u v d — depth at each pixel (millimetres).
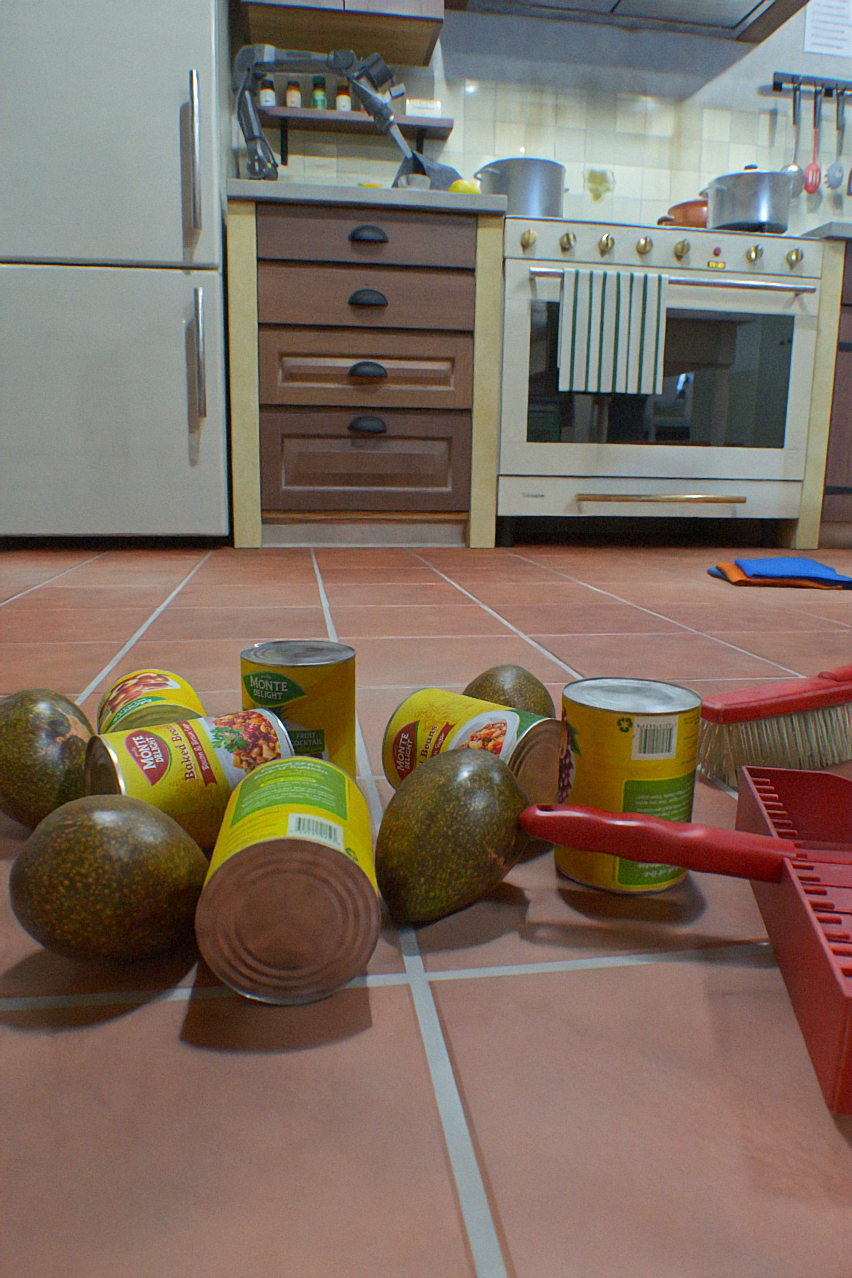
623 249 2258
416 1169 280
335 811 391
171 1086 315
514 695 610
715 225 2413
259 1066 327
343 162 2660
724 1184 274
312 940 359
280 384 2204
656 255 2274
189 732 489
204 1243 250
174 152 1986
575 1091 317
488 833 420
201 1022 353
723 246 2296
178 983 380
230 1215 260
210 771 478
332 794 409
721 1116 304
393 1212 263
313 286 2167
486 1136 294
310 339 2192
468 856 416
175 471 2129
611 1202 267
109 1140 288
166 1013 358
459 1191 273
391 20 2365
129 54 1930
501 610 1374
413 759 546
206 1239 251
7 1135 289
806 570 1724
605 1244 252
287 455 2247
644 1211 264
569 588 1634
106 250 2006
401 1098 312
